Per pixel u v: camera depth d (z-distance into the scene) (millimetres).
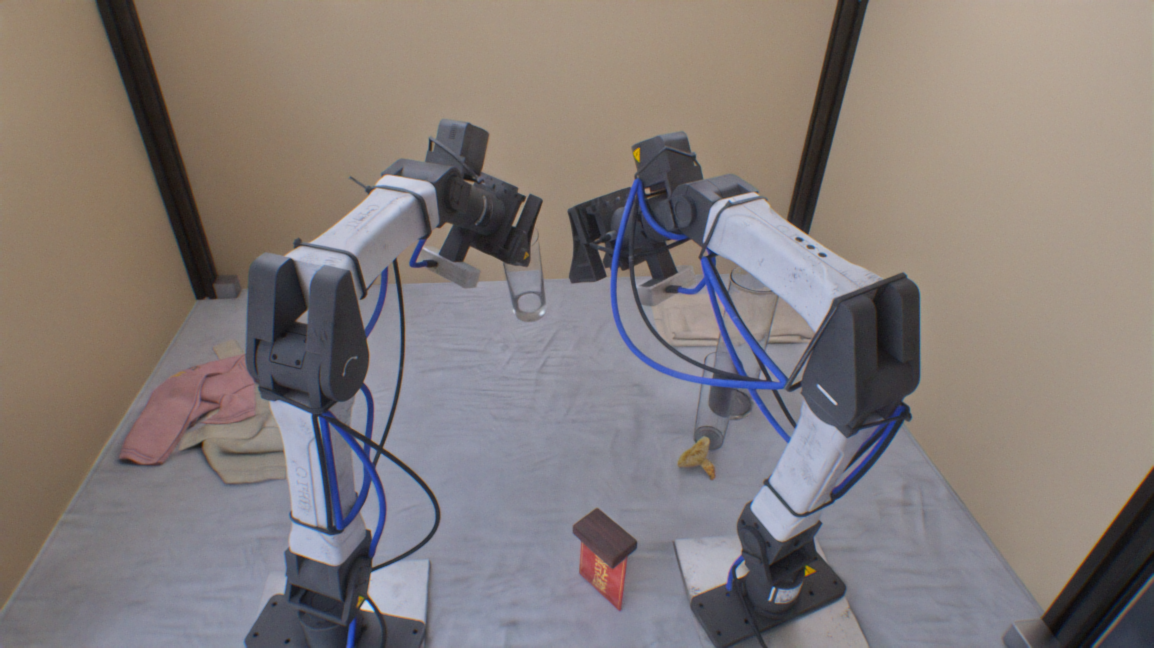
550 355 1290
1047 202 848
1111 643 1140
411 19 1185
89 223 1039
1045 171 849
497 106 1289
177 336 1296
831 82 1300
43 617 823
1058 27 822
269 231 1376
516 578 891
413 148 1315
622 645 820
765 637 825
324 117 1262
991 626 859
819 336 608
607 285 1508
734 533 963
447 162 813
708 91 1322
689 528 968
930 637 844
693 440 1115
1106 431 778
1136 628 1093
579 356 1290
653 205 816
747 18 1253
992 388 955
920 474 1071
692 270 889
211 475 1016
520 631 830
